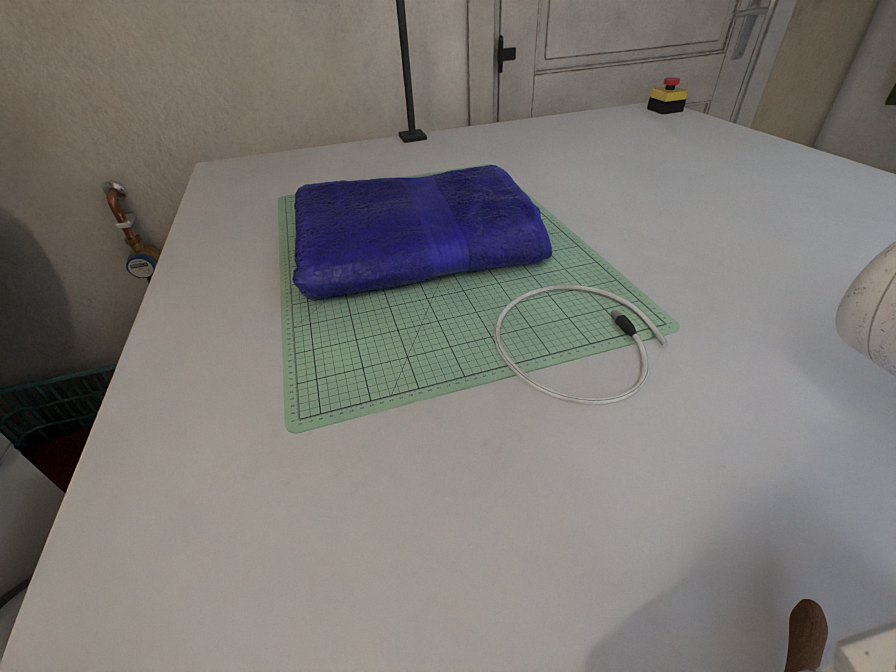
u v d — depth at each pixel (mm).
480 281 610
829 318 524
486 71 1245
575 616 298
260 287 626
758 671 272
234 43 1050
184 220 809
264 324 560
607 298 568
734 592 305
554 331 522
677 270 616
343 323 550
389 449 407
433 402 449
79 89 1017
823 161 901
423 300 581
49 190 1113
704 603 301
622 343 501
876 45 1541
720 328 518
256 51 1072
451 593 312
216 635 298
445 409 441
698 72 1456
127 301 1335
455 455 400
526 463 390
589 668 276
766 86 1567
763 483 366
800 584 308
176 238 755
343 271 556
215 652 291
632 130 1114
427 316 554
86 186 1131
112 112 1059
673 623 292
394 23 1122
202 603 314
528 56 1266
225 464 402
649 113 1226
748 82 1531
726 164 912
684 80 1457
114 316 1350
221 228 777
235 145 1176
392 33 1134
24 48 951
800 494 358
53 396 1447
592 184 860
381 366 489
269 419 440
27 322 1285
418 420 432
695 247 662
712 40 1412
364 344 518
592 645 285
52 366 1386
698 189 823
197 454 411
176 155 1149
